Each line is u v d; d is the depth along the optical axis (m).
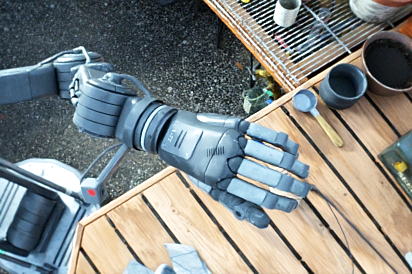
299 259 0.891
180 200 0.926
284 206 0.401
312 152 0.956
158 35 1.930
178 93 1.846
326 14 1.096
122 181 1.743
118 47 1.911
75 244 0.897
